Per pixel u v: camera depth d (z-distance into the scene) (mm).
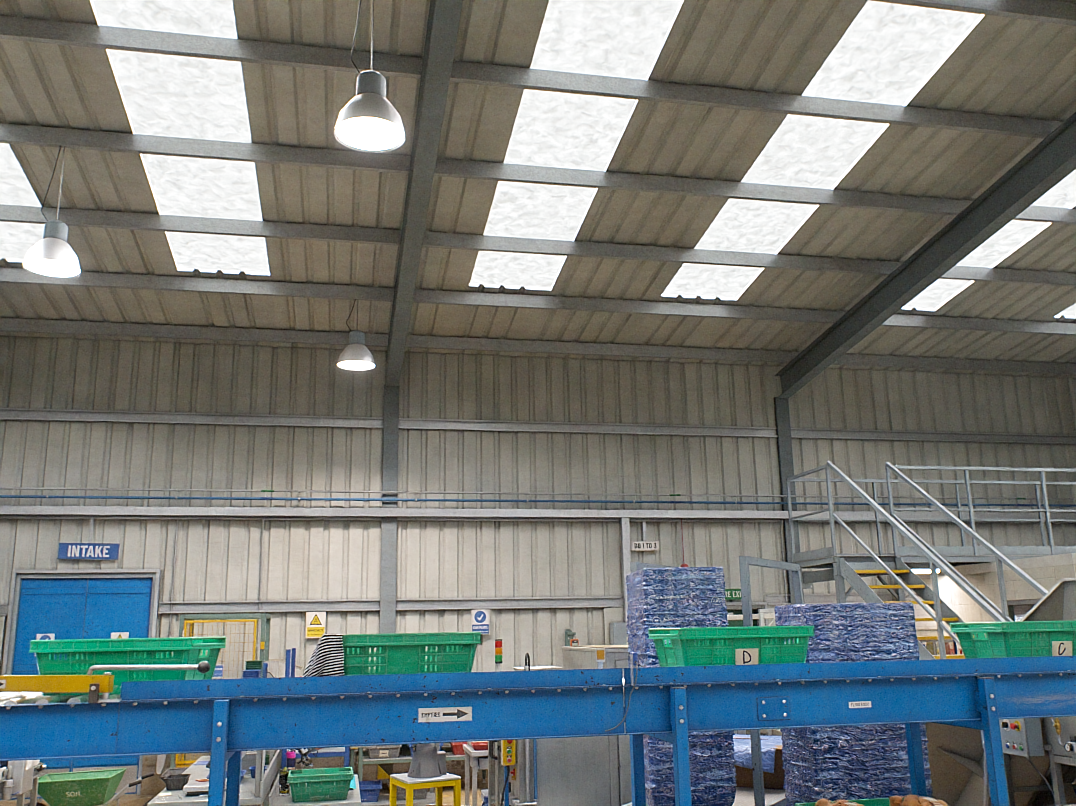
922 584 10926
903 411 14668
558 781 6184
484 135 8710
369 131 5986
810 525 13908
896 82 8293
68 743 3334
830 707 3915
